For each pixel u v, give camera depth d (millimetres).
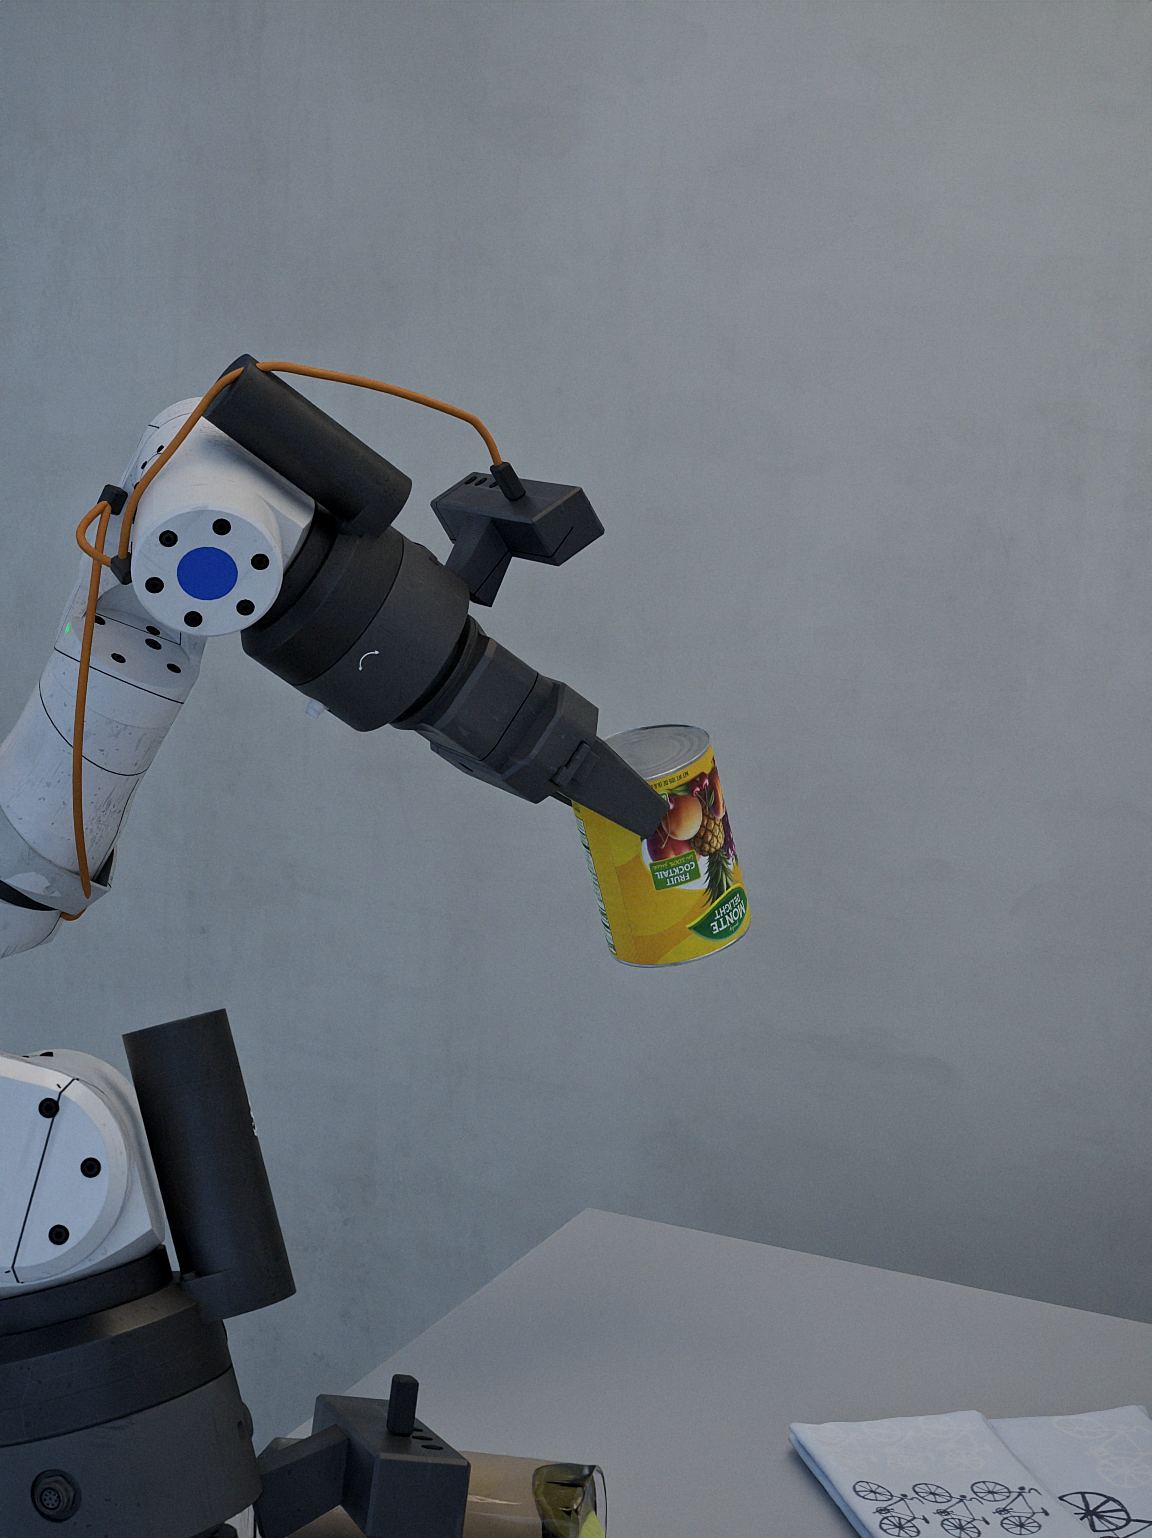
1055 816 1451
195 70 1602
